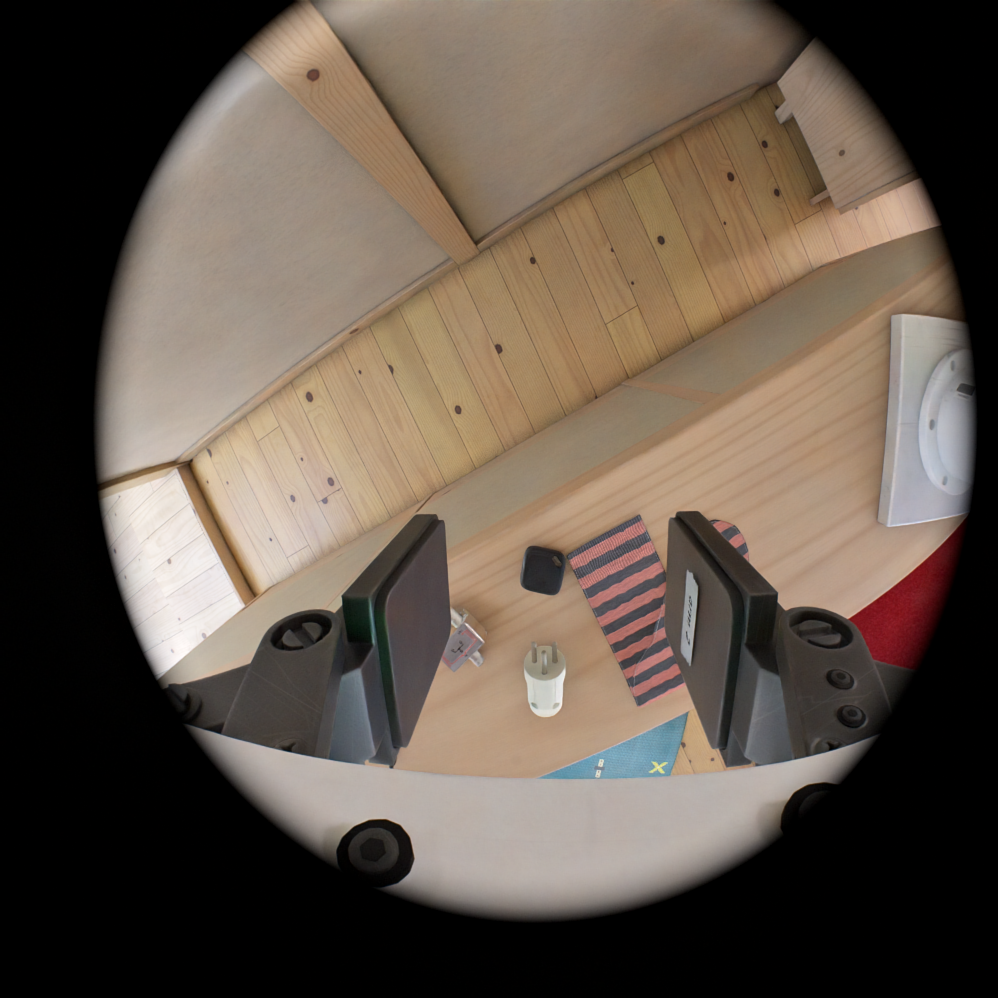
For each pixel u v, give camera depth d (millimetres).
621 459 350
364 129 511
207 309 682
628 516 341
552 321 1254
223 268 612
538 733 372
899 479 309
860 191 948
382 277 1038
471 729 375
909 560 334
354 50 402
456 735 377
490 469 1108
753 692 55
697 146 1167
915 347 295
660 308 1233
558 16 513
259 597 1333
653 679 354
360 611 62
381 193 701
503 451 1311
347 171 593
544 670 328
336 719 54
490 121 678
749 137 1154
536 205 1148
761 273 1204
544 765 377
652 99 896
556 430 1127
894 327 304
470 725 375
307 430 1336
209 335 765
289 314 913
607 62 676
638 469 336
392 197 733
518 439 1304
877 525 332
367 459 1338
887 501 317
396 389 1304
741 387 346
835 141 945
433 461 1327
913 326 293
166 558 1372
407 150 606
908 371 298
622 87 784
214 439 1351
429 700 373
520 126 742
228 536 1405
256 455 1358
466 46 489
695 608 76
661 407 688
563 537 346
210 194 457
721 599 64
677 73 828
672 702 361
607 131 947
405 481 1340
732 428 328
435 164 712
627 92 813
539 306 1250
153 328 610
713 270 1211
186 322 670
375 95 467
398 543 81
